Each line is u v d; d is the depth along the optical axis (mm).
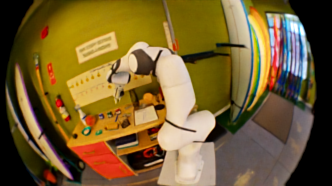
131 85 1173
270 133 899
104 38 907
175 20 1079
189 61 1043
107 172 882
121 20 901
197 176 416
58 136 992
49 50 645
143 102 1196
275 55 1334
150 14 971
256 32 1086
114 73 584
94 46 896
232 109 1563
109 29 896
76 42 798
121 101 1208
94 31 841
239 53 1169
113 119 976
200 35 1243
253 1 1266
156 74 372
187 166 426
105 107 1163
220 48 1418
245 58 1066
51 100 838
